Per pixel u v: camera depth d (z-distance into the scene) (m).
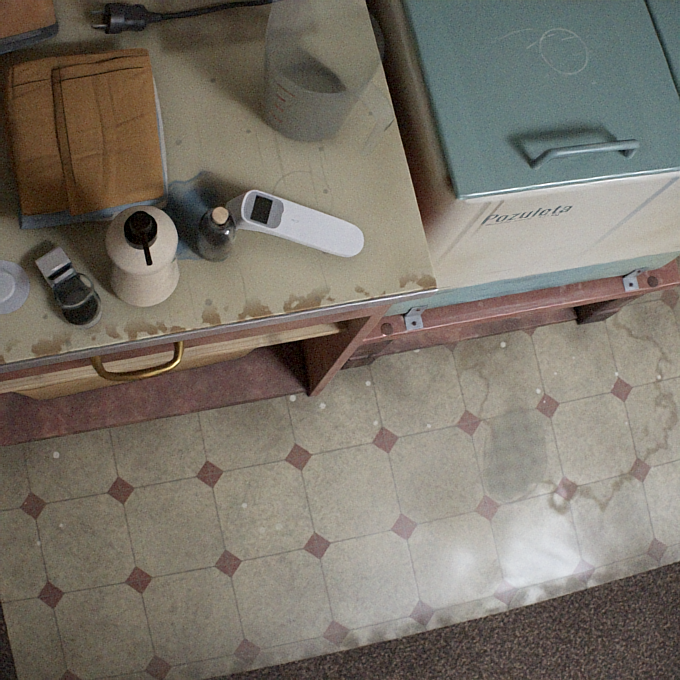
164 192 1.092
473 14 1.201
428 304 1.670
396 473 1.962
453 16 1.197
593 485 2.014
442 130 1.162
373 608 1.902
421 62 1.179
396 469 1.964
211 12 1.169
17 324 1.064
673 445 2.057
